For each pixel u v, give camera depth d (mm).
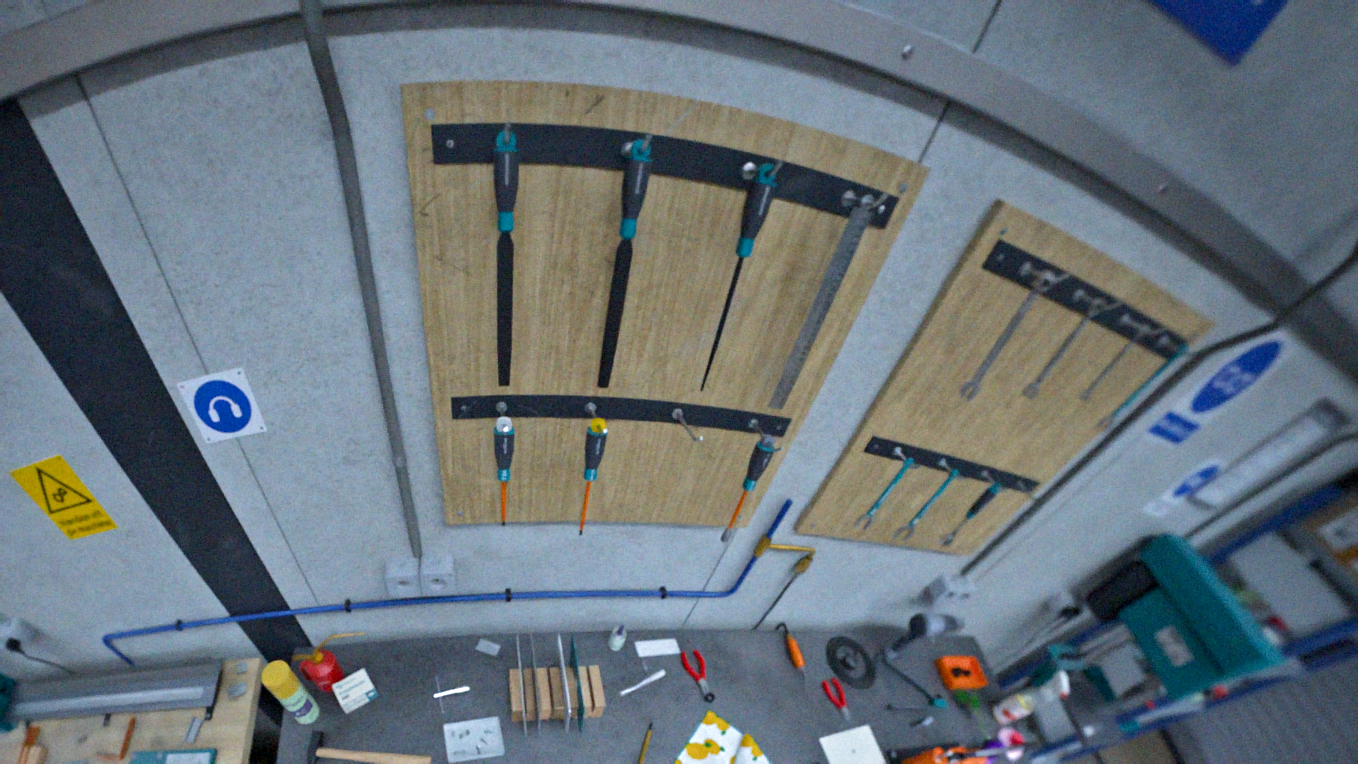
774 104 264
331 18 206
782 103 262
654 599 1158
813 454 720
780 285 441
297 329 504
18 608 909
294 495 782
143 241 349
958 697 1105
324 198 357
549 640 1189
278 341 514
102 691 1105
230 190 326
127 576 896
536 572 1049
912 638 1090
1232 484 541
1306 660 1241
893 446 655
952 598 1040
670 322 511
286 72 238
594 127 297
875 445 659
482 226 398
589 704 1046
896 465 697
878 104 242
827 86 239
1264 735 1485
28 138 220
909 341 486
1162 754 1956
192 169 297
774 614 1226
